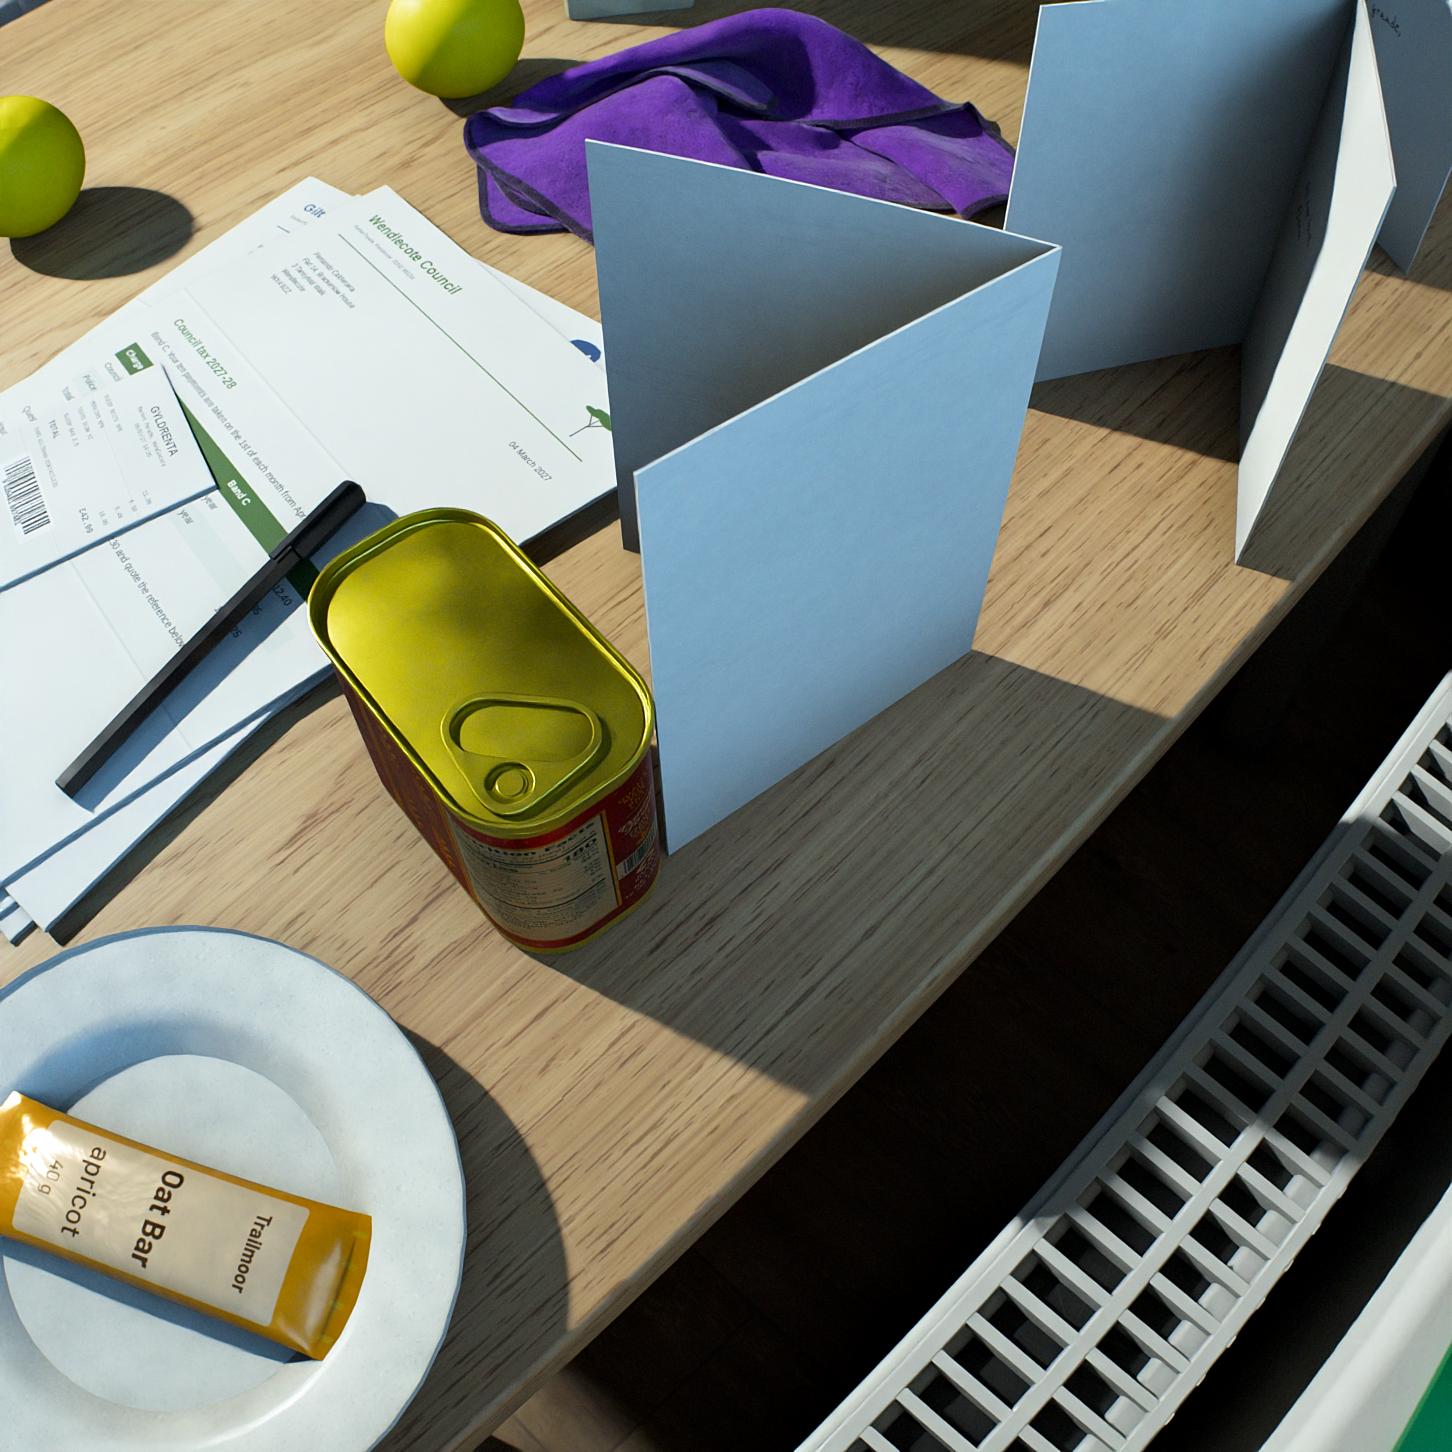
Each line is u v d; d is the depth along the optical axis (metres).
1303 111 0.434
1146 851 1.243
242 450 0.492
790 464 0.306
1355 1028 0.406
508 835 0.332
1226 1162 0.377
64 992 0.370
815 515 0.328
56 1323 0.331
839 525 0.339
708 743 0.378
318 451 0.491
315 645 0.446
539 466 0.486
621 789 0.342
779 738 0.405
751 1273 1.049
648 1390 1.000
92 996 0.371
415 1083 0.358
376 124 0.612
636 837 0.368
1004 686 0.445
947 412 0.333
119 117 0.627
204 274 0.549
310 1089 0.364
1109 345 0.512
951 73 0.633
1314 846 1.244
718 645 0.343
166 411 0.502
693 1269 1.051
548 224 0.564
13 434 0.498
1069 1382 0.353
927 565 0.386
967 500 0.374
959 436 0.346
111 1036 0.369
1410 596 1.400
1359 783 1.279
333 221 0.563
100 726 0.429
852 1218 1.072
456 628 0.358
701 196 0.337
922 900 0.406
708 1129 0.370
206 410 0.503
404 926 0.401
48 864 0.405
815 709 0.407
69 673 0.440
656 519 0.288
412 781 0.363
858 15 0.662
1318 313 0.402
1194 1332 0.355
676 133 0.563
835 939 0.399
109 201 0.588
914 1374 0.348
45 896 0.399
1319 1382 0.227
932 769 0.429
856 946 0.398
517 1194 0.360
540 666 0.352
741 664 0.358
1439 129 0.508
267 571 0.450
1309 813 1.263
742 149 0.586
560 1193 0.360
